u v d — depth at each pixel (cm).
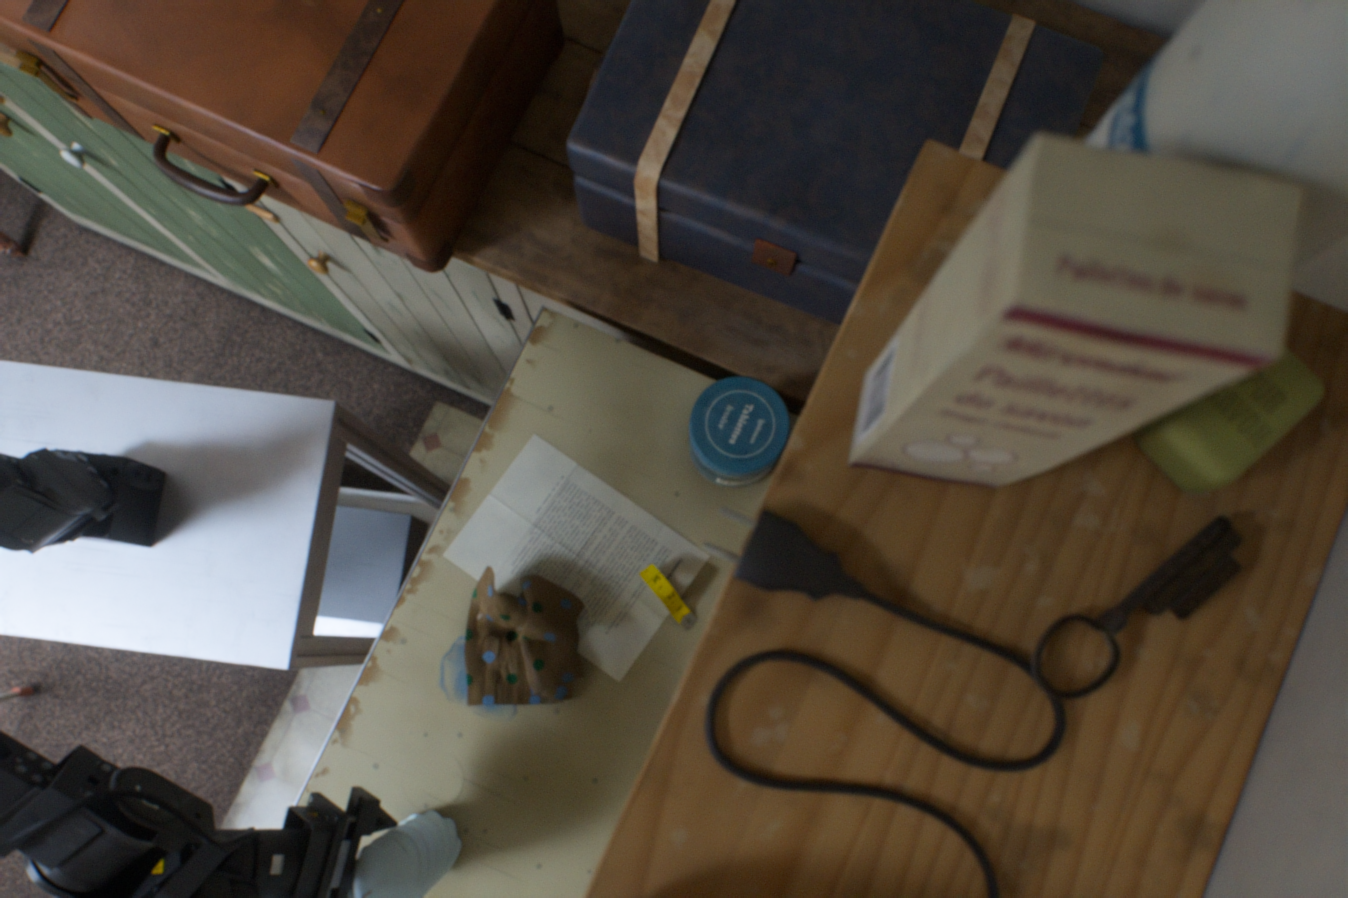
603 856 34.0
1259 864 31.7
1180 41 22.0
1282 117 19.7
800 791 34.2
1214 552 34.2
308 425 89.6
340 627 149.9
